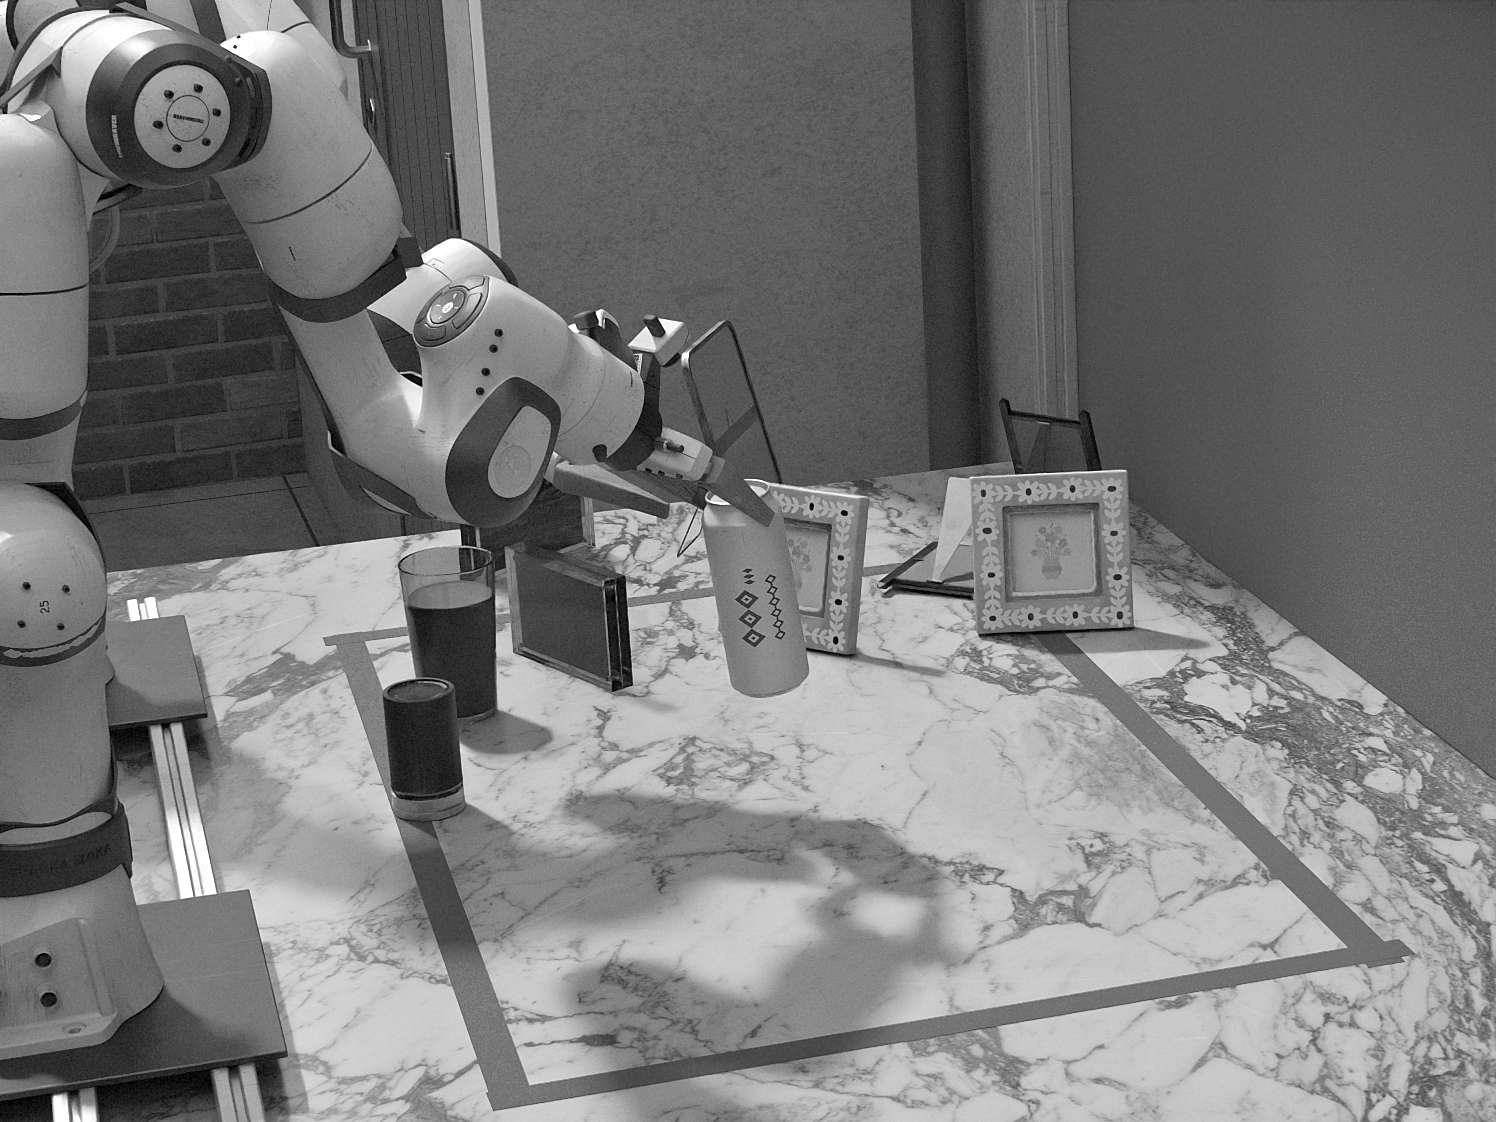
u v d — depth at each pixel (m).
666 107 4.034
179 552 6.236
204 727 2.909
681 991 2.317
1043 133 3.449
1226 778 2.649
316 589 3.286
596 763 2.766
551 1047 2.241
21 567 2.066
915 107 3.978
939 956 2.349
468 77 4.098
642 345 2.471
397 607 3.213
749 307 4.138
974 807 2.621
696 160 4.064
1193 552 3.237
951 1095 2.138
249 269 6.581
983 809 2.616
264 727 2.900
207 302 6.576
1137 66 3.230
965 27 3.949
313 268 2.222
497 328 2.324
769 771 2.724
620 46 3.996
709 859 2.548
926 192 3.993
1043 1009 2.254
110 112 2.051
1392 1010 2.220
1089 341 3.487
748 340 4.150
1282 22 2.849
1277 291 2.941
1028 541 3.027
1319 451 2.891
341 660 3.066
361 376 2.384
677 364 4.134
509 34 3.955
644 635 3.086
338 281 2.237
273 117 2.162
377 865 2.575
